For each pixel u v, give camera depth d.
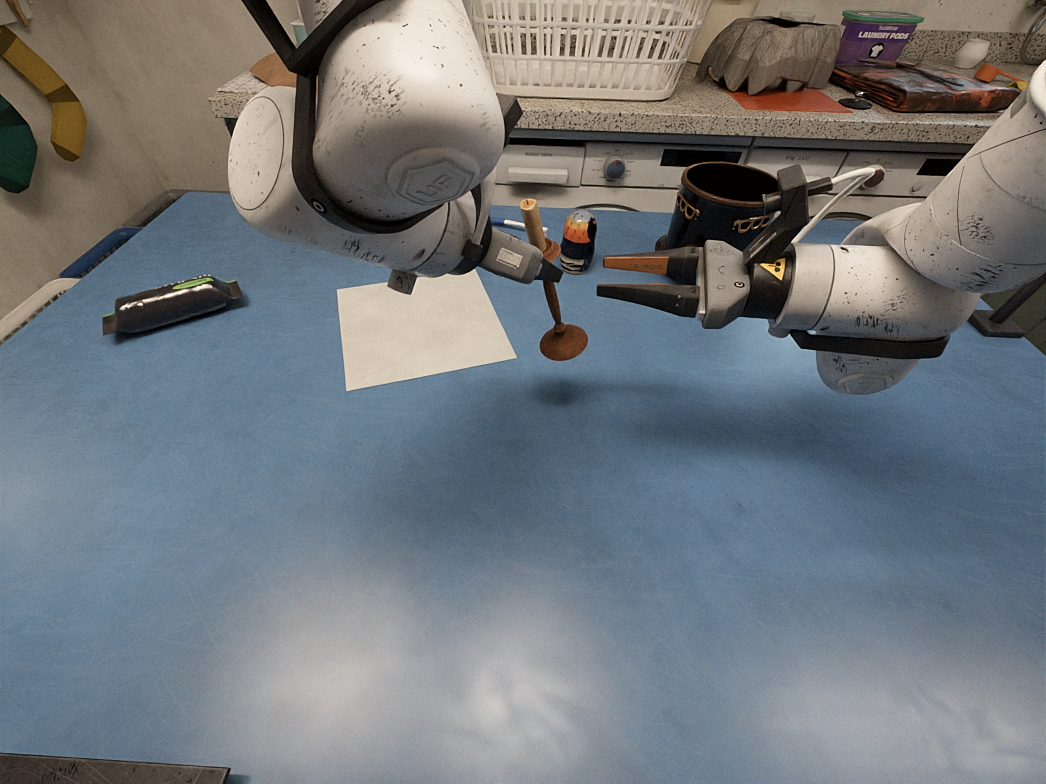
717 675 0.398
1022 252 0.269
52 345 0.667
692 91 1.060
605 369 0.659
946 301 0.345
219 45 1.395
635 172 1.067
